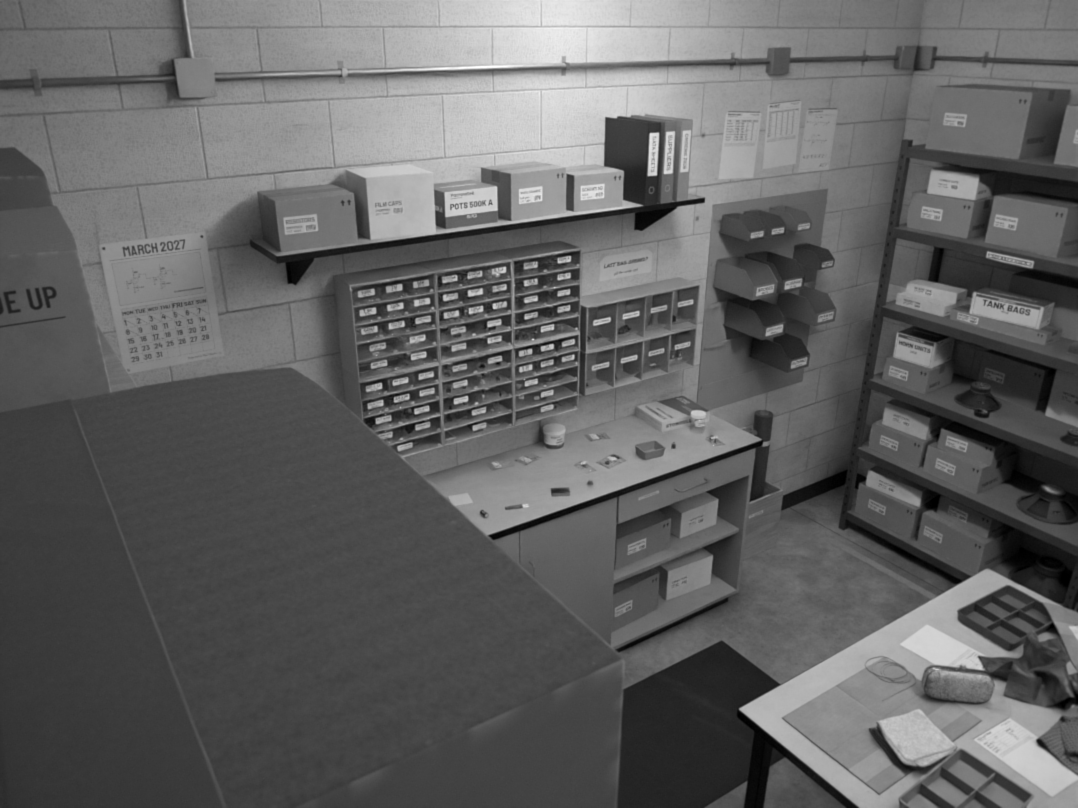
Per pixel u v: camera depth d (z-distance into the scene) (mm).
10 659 260
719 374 4168
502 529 3034
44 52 2250
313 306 2908
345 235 2644
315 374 2996
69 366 1042
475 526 331
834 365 4683
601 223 3468
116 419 419
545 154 3212
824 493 5050
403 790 230
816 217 4174
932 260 4325
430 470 3412
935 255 4305
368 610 283
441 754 233
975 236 3839
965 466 4040
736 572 3991
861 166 4245
